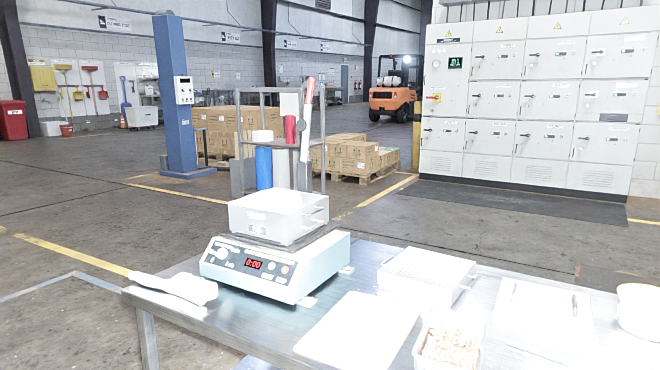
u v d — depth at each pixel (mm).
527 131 5120
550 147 5032
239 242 1364
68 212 4585
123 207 4747
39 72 10423
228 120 6596
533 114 5047
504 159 5323
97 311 2642
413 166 6599
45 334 2419
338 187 5562
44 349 2288
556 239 3759
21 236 3903
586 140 4828
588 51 4647
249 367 1814
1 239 3840
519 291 1273
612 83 4601
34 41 10436
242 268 1293
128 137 10338
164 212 4560
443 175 5813
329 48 21591
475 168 5530
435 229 4007
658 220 4251
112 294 2845
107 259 3391
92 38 11560
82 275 3122
